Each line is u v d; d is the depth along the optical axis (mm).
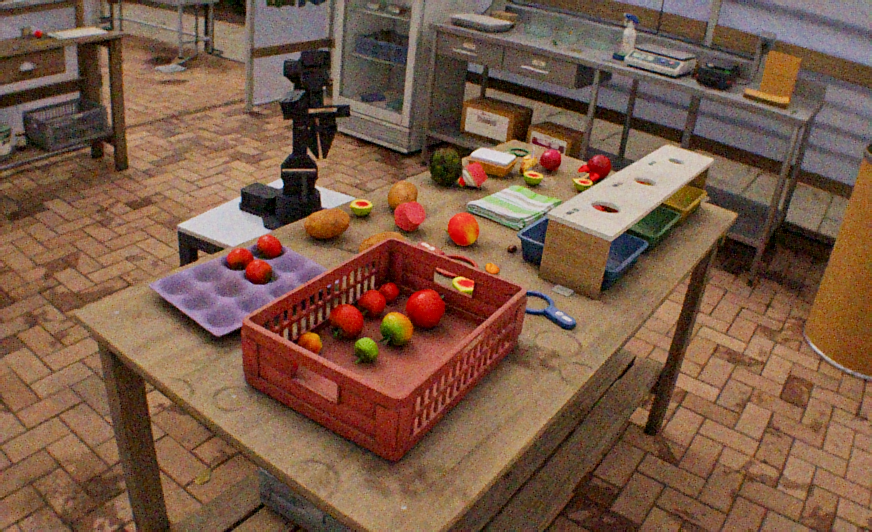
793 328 3184
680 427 2447
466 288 1401
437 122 4750
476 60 4006
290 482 946
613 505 2078
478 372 1159
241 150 4400
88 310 1218
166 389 1073
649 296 1525
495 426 1087
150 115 4872
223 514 1570
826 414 2595
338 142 4731
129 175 3862
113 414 1314
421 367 1185
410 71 4342
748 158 3988
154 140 4415
